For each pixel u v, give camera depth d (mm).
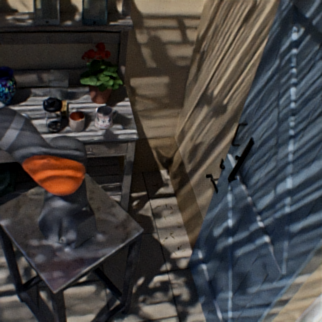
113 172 2765
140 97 2611
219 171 2160
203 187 2419
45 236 1620
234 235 1877
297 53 1290
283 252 1425
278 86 1420
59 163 1334
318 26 1139
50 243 1608
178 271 2582
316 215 1250
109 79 2172
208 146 2295
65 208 1514
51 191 1365
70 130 2105
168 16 2232
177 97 2682
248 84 1767
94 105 2278
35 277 2258
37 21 1918
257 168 1617
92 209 1717
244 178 1746
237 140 1782
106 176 2730
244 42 1774
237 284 1875
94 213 1733
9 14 1971
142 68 2450
